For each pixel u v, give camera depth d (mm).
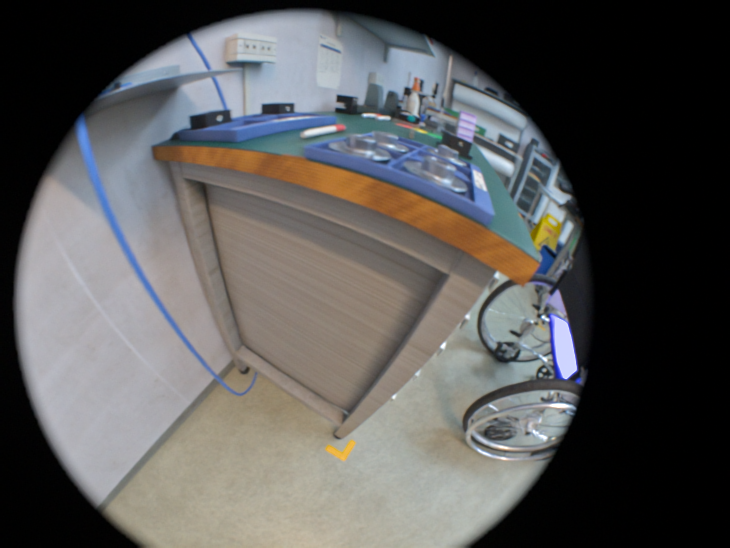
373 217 208
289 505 615
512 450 609
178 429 756
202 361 382
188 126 309
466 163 258
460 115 694
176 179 352
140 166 309
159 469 636
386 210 176
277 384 727
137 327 465
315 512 600
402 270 272
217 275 544
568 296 469
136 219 358
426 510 572
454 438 755
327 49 454
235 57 278
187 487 613
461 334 1103
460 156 341
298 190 236
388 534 527
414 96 660
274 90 442
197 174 311
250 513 583
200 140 262
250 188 273
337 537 534
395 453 739
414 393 899
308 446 762
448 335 236
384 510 594
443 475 658
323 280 368
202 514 554
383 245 267
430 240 187
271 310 528
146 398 569
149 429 621
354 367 476
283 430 798
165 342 568
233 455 720
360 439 781
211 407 832
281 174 211
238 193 351
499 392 509
